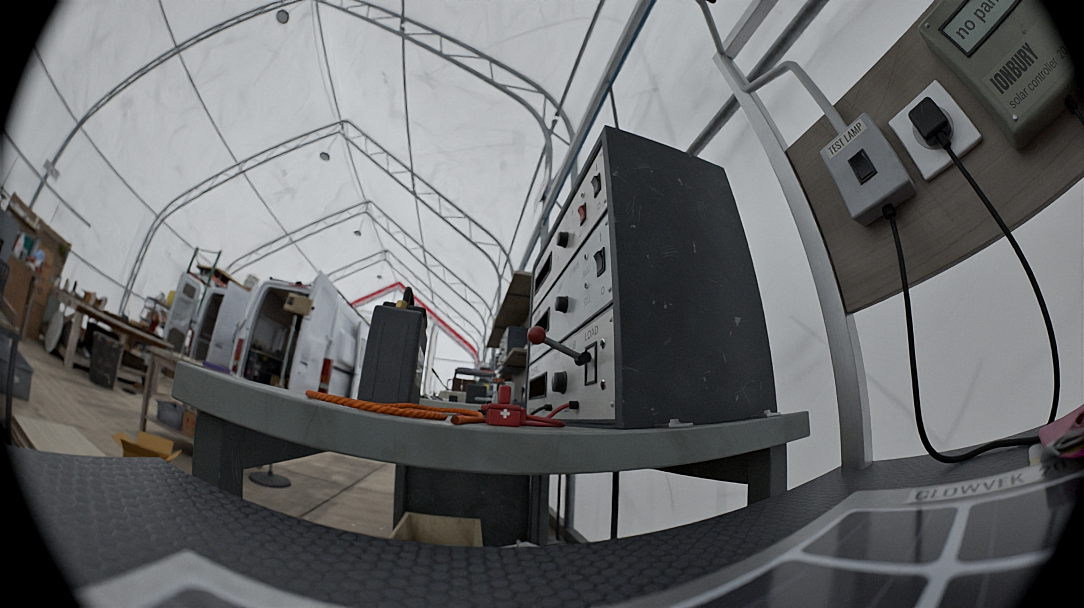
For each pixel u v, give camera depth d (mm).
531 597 95
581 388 421
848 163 237
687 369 334
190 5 1817
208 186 5251
